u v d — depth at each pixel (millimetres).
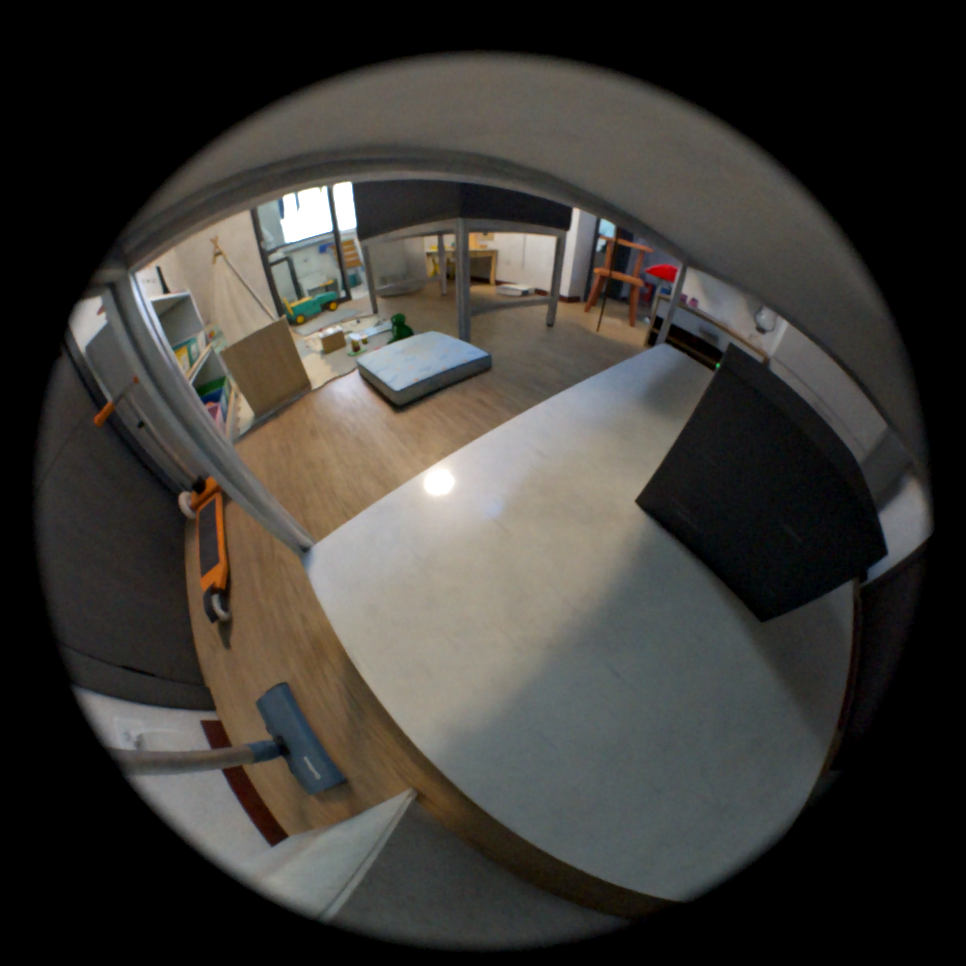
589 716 244
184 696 241
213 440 176
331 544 380
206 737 219
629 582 348
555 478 459
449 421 900
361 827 181
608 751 212
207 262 868
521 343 1329
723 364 200
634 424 562
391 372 949
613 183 150
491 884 109
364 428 888
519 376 1093
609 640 301
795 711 149
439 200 659
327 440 858
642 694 252
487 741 232
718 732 190
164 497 528
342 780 280
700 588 332
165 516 506
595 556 374
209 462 183
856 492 98
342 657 467
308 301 1892
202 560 501
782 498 197
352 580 348
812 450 140
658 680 260
